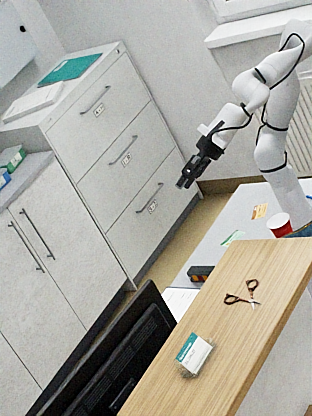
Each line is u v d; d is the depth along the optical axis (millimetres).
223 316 2101
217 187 4936
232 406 1838
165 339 2220
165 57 4515
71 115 4247
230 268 2255
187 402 1904
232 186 4869
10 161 4123
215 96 4513
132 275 4516
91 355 2071
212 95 4519
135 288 4529
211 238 3137
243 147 4642
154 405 1948
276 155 2791
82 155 4289
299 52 2486
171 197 4791
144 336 2167
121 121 4518
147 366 2174
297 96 2681
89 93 4350
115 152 4471
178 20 4314
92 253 4291
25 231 3972
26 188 3991
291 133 4278
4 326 3845
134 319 2173
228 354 1975
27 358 3935
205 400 1882
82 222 4251
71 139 4238
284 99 2670
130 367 2132
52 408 1985
